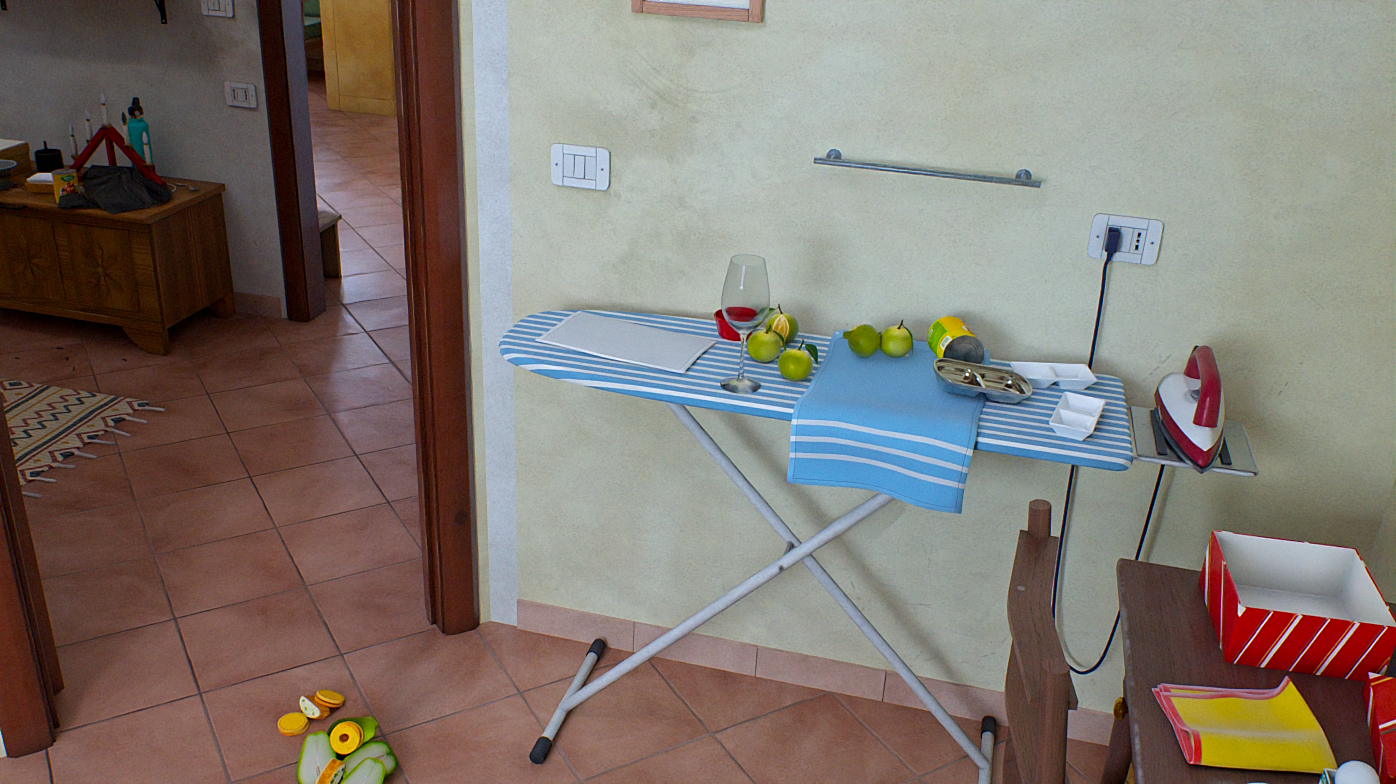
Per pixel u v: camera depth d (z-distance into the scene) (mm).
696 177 2346
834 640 2689
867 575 2601
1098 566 2454
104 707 2580
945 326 2210
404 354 4316
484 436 2711
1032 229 2221
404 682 2699
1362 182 2046
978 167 2201
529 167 2426
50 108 4472
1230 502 2330
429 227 2443
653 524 2689
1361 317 2133
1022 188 2196
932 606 2590
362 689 2671
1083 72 2091
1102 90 2095
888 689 2693
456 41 2325
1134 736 1506
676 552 2703
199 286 4345
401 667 2746
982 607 2560
